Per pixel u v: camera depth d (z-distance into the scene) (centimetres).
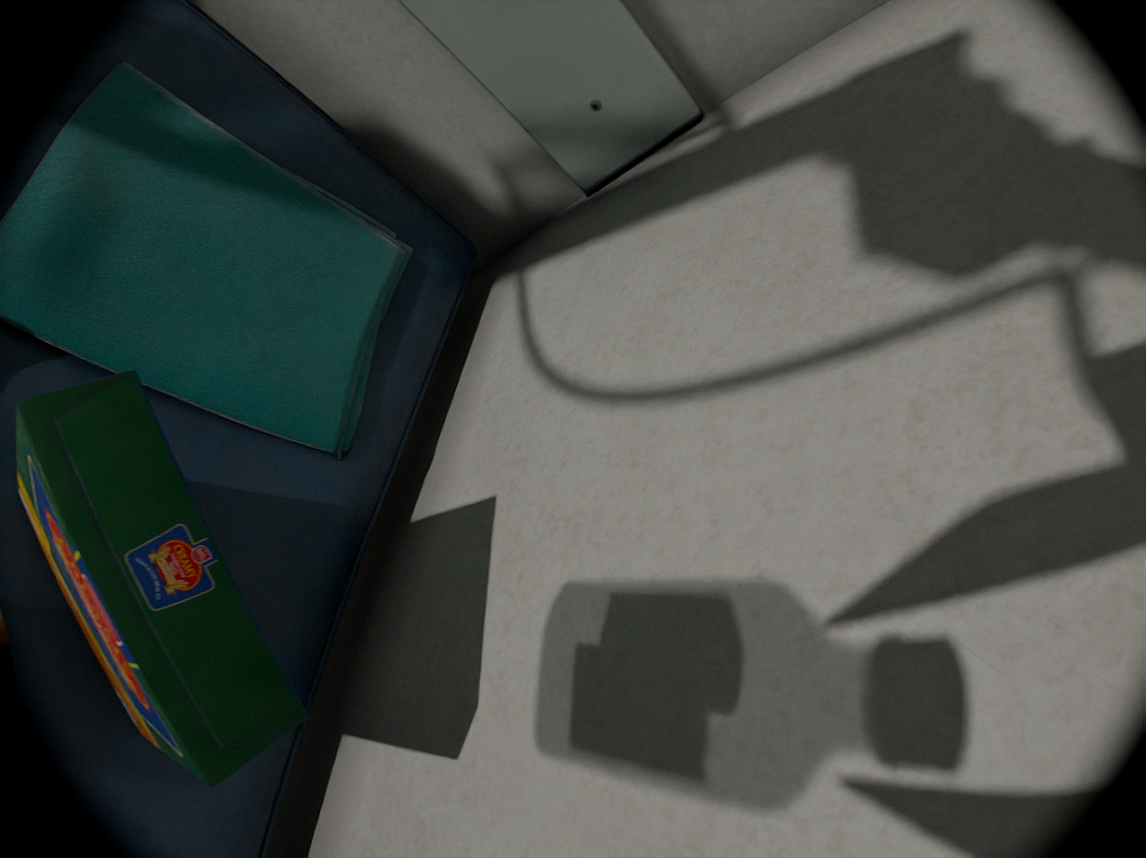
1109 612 11.8
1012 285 17.8
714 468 22.9
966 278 19.2
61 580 20.2
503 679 24.8
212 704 15.5
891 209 23.4
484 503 33.6
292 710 17.2
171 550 15.9
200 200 31.3
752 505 20.8
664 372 28.4
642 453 26.3
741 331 26.1
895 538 16.6
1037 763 11.3
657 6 35.1
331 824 27.6
